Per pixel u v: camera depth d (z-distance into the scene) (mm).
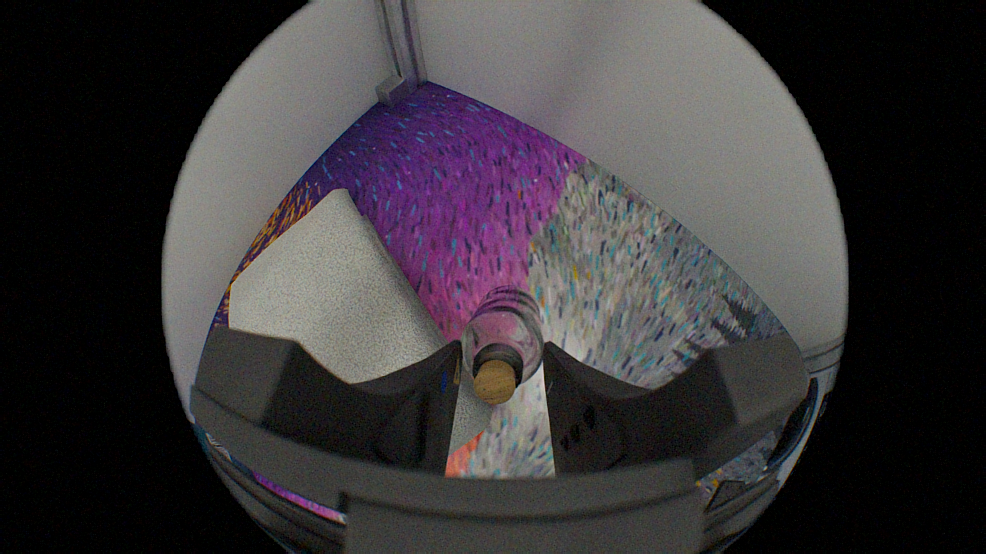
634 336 348
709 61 167
